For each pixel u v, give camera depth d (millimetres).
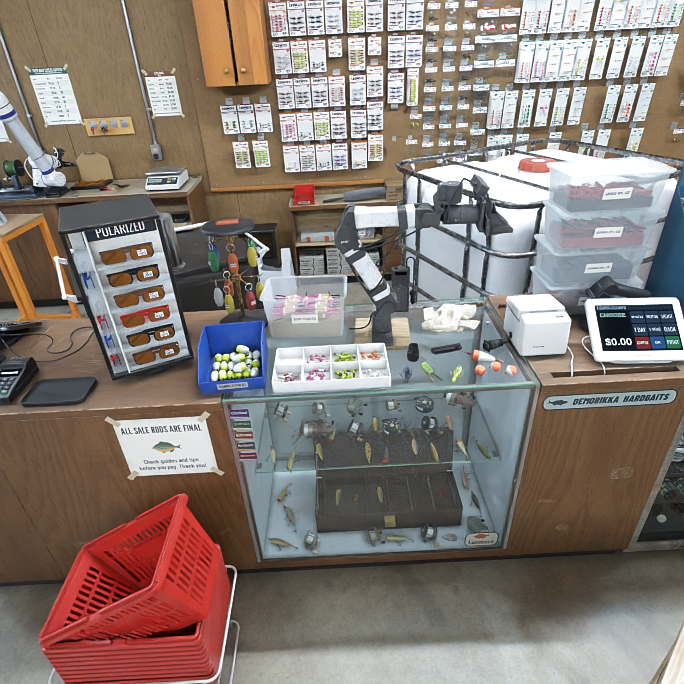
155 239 1412
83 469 1575
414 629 1758
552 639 1708
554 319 1501
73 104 3697
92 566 1508
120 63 3567
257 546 1807
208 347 1604
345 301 3950
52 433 1491
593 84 3706
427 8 3424
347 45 3527
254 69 3333
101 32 3464
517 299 1609
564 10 3454
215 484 1628
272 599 1875
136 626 1317
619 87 3648
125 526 1482
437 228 2525
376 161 3979
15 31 3446
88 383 1537
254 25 3201
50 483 1603
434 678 1622
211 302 2611
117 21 3433
